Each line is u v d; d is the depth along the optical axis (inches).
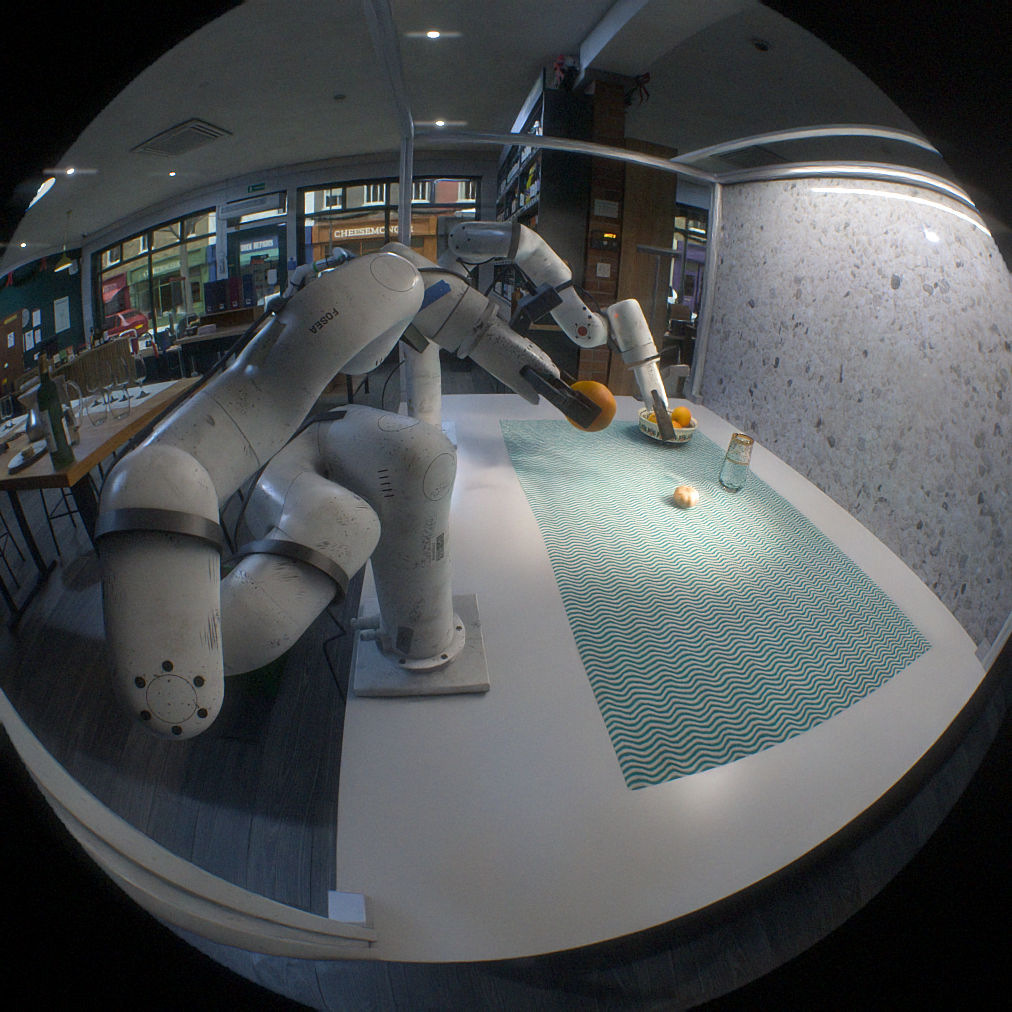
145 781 30.75
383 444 15.69
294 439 16.83
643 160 47.62
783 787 14.11
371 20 13.51
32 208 37.62
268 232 187.55
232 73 54.13
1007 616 13.72
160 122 62.21
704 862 11.67
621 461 45.16
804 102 57.51
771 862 10.71
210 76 49.74
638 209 86.83
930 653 18.92
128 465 7.26
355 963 19.08
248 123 96.05
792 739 16.44
